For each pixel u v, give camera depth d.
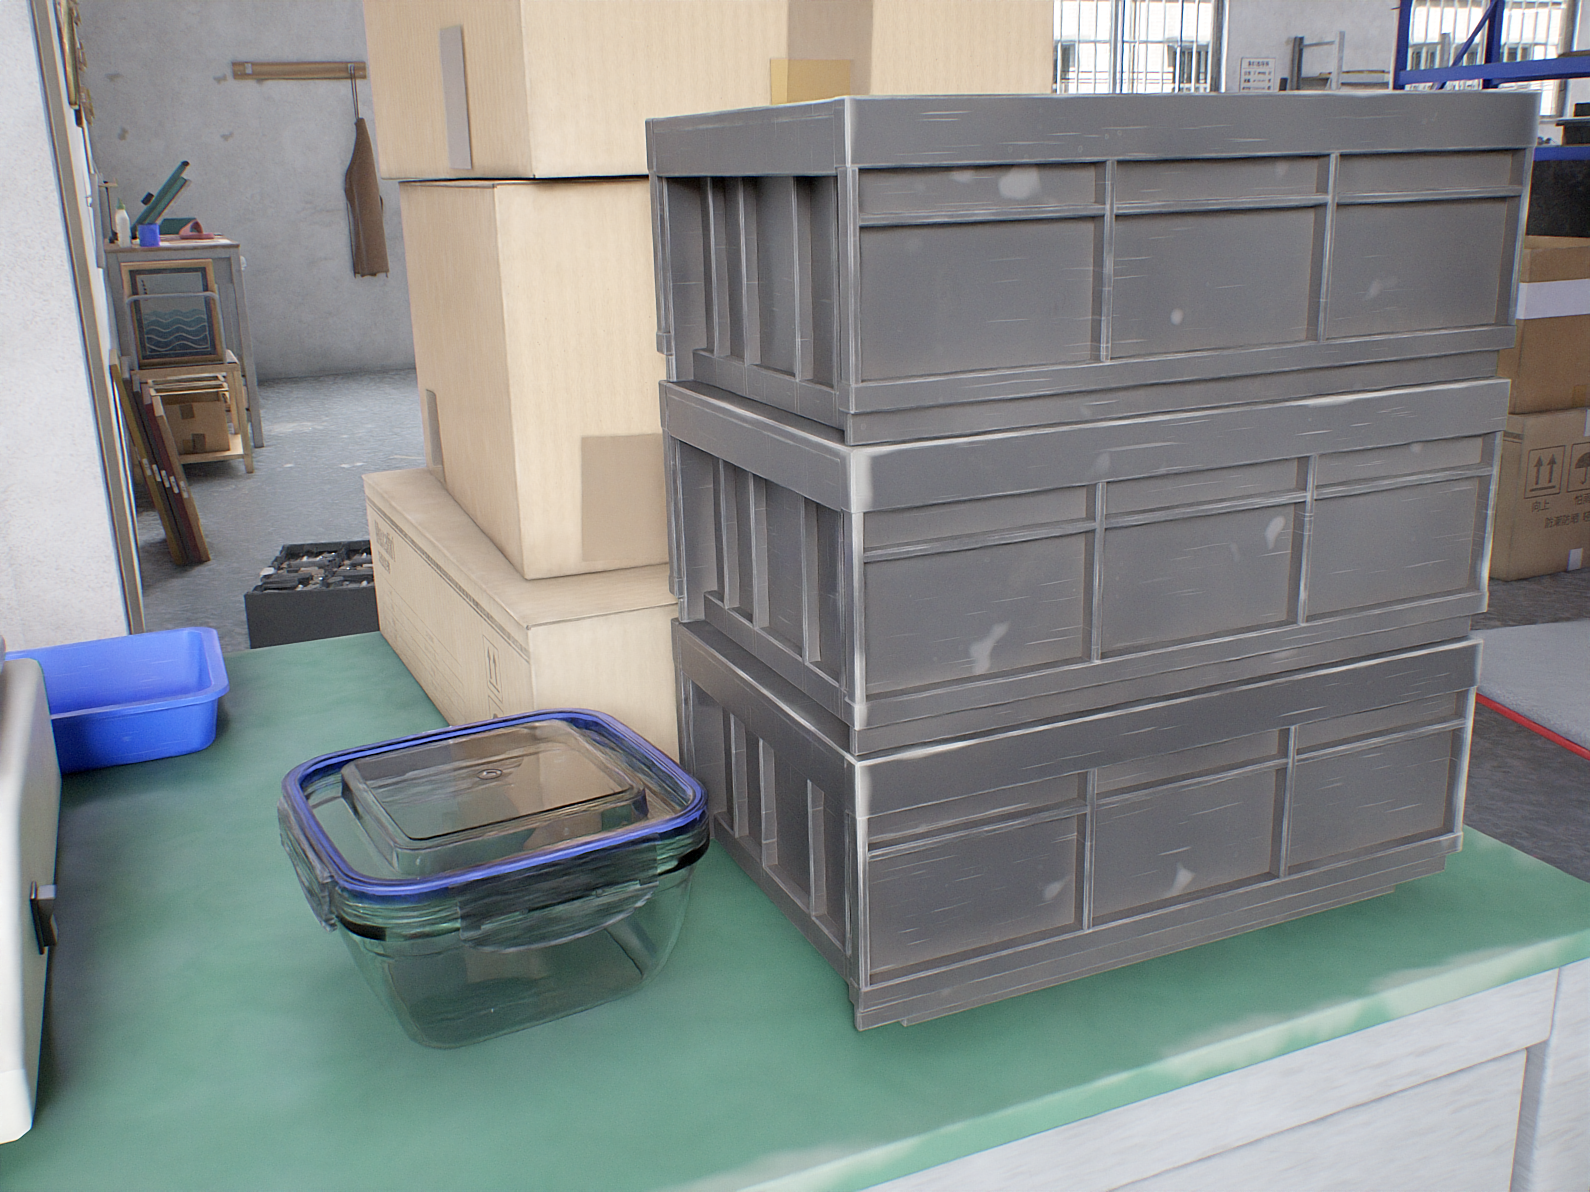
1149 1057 0.558
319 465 6.025
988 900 0.577
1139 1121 0.565
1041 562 0.548
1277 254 0.557
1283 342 0.565
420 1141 0.521
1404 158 0.570
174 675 0.979
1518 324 3.847
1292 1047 0.582
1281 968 0.616
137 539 4.785
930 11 0.776
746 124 0.542
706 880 0.706
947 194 0.496
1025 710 0.559
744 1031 0.582
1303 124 0.537
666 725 0.746
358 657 1.045
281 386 8.316
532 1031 0.586
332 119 8.432
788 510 0.605
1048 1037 0.572
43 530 2.368
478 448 0.849
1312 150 0.542
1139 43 10.375
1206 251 0.544
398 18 0.887
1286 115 0.533
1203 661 0.581
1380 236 0.574
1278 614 0.601
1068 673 0.556
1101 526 0.546
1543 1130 0.670
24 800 0.613
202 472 5.949
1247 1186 0.605
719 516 0.681
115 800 0.815
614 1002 0.605
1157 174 0.527
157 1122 0.536
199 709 0.864
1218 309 0.552
